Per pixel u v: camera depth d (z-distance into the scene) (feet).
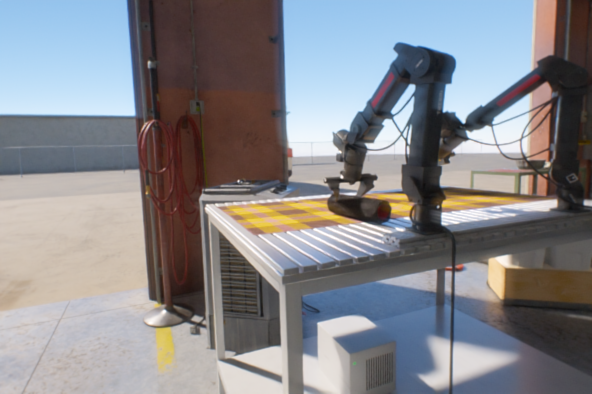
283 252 2.393
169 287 7.823
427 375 4.450
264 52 9.428
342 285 2.243
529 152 15.298
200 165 8.801
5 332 7.384
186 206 8.987
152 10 8.089
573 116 3.105
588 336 6.593
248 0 9.132
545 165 12.074
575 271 7.581
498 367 4.572
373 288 9.155
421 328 5.616
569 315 7.422
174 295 9.072
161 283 8.916
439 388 4.204
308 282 2.145
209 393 5.310
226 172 9.317
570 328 6.897
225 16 8.939
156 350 6.523
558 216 3.046
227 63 9.067
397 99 2.820
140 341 6.861
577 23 14.573
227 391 4.300
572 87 3.049
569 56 14.562
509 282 7.952
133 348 6.618
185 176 8.910
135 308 8.362
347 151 3.231
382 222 3.167
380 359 4.058
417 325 5.715
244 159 9.480
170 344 6.716
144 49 8.273
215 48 8.914
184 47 8.619
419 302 8.245
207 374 5.770
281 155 9.894
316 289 2.171
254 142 9.547
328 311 7.913
